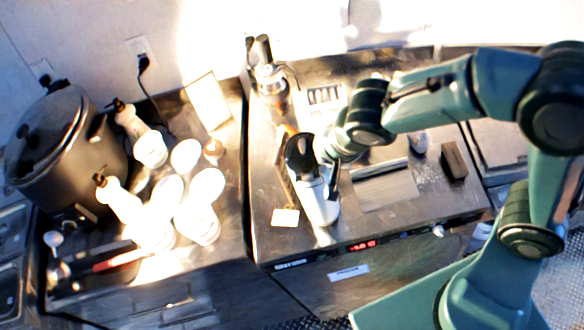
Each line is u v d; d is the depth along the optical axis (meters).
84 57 0.386
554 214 0.438
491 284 0.488
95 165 0.420
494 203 1.084
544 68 0.289
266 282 0.843
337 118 0.392
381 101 0.355
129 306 0.557
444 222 0.895
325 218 0.694
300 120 0.815
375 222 0.779
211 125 0.701
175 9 0.493
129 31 0.442
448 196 0.879
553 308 1.818
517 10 1.057
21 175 0.242
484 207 0.904
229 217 0.658
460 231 0.919
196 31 0.578
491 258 0.506
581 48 0.298
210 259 0.602
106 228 0.491
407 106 0.327
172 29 0.526
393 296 0.503
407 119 0.336
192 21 0.549
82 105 0.363
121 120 0.502
